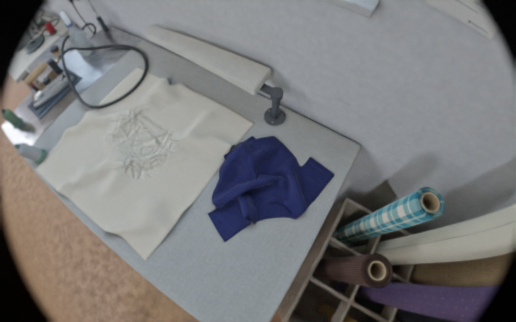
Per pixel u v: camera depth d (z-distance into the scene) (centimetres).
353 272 66.5
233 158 73.5
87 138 82.7
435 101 53.8
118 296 137.3
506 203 62.7
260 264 66.0
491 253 45.6
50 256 145.3
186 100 89.9
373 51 53.2
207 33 80.3
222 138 81.4
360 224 86.4
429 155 68.7
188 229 69.9
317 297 135.6
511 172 53.8
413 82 53.4
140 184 75.5
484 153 55.8
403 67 52.0
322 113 81.8
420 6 39.6
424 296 55.7
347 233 99.7
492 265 54.8
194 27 81.2
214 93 91.5
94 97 91.0
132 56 100.8
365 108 69.0
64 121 86.2
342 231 106.0
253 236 69.2
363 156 88.5
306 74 71.2
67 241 150.4
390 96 60.6
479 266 60.0
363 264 61.7
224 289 63.1
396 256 84.8
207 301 61.7
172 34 82.0
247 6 62.1
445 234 60.5
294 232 69.7
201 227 70.1
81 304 133.6
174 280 63.8
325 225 115.3
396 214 62.5
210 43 84.0
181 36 81.5
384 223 69.4
